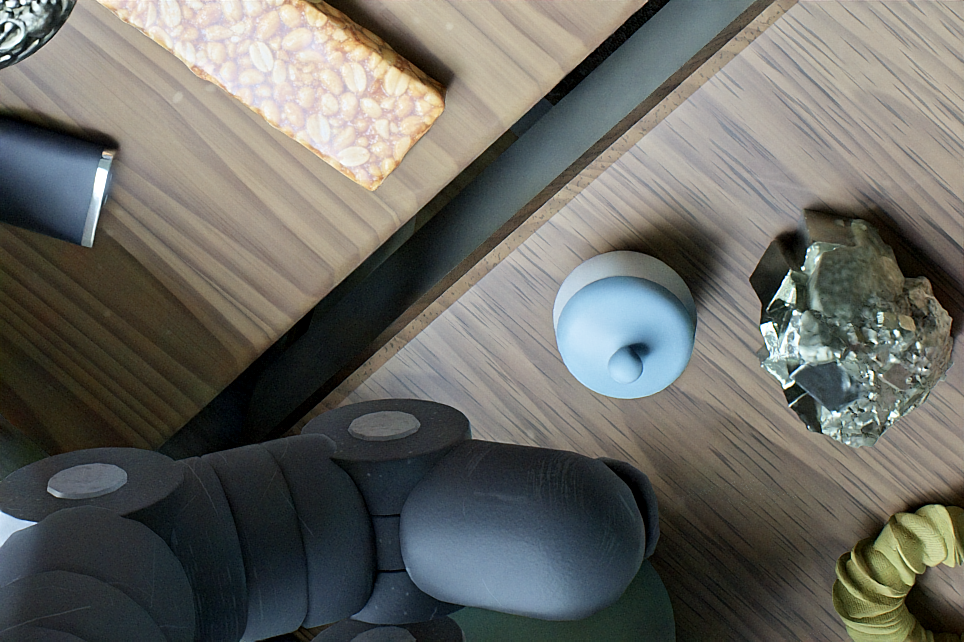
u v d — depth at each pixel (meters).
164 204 0.679
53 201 0.675
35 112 0.676
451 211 0.796
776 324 0.623
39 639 0.179
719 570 0.697
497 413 0.692
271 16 0.627
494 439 0.697
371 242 0.668
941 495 0.666
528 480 0.210
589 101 0.748
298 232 0.671
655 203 0.648
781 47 0.618
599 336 0.624
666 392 0.674
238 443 0.810
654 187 0.646
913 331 0.610
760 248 0.646
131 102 0.666
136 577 0.197
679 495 0.689
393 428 0.224
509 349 0.681
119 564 0.198
